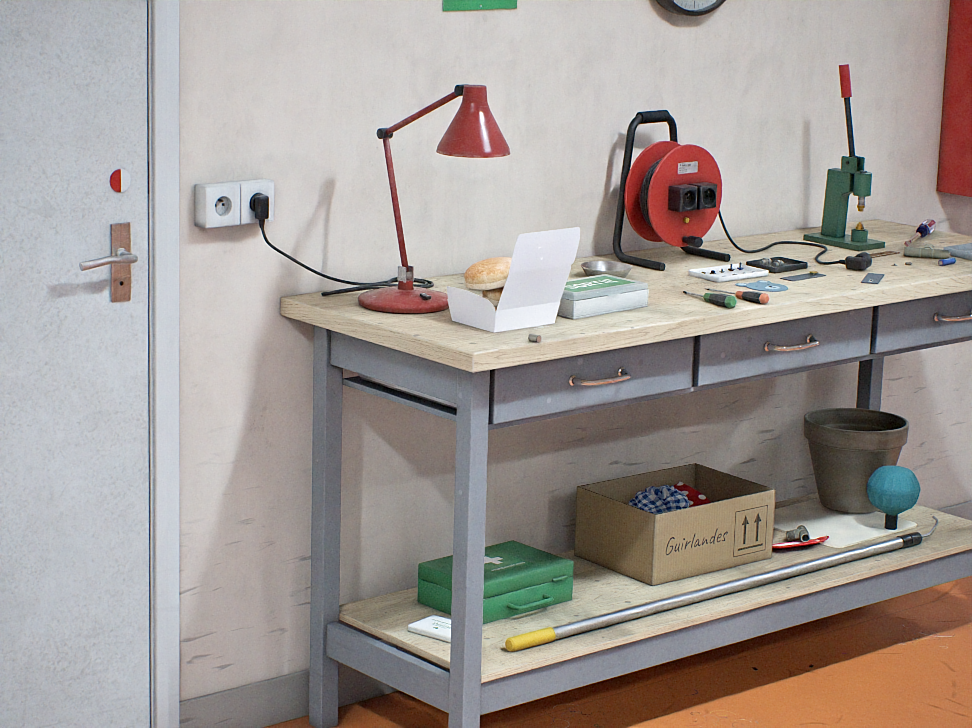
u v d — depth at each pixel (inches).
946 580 214.77
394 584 200.07
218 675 189.81
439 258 196.46
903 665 211.77
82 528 178.90
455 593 177.15
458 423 174.35
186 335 181.59
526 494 208.02
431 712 197.56
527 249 173.53
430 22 191.14
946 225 238.66
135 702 185.14
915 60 230.74
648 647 190.76
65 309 174.32
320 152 186.51
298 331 188.45
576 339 175.34
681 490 211.40
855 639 218.16
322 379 186.74
